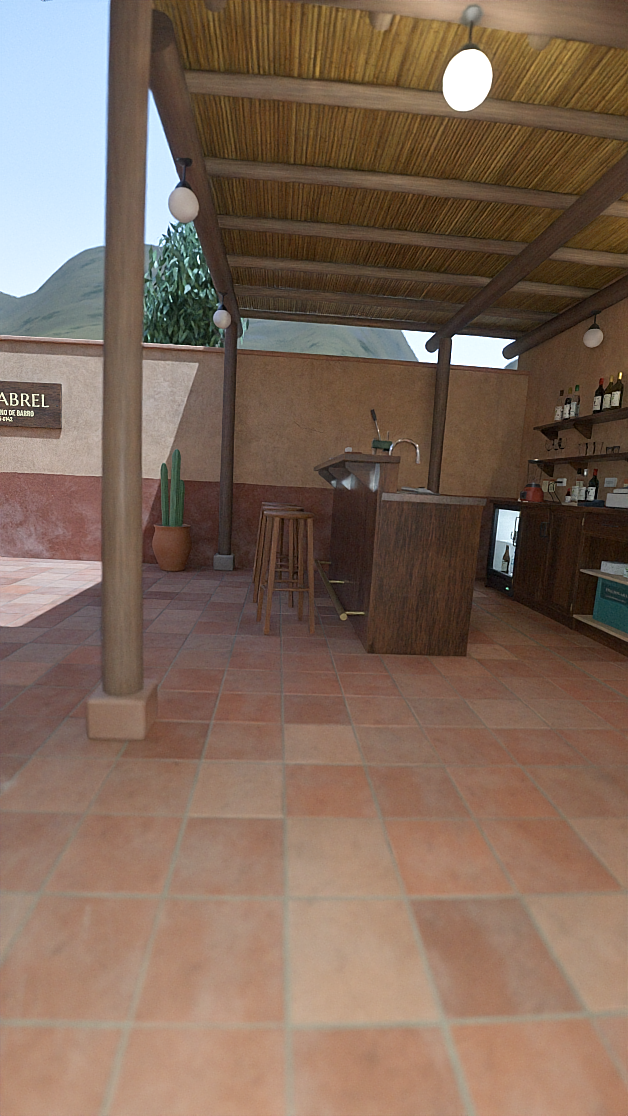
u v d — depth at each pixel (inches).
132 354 62.68
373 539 108.39
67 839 49.19
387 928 41.08
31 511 205.16
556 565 147.74
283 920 41.48
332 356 200.71
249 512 210.24
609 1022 33.72
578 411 164.75
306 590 122.62
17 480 202.90
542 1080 30.02
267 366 201.47
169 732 71.82
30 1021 32.01
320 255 151.80
